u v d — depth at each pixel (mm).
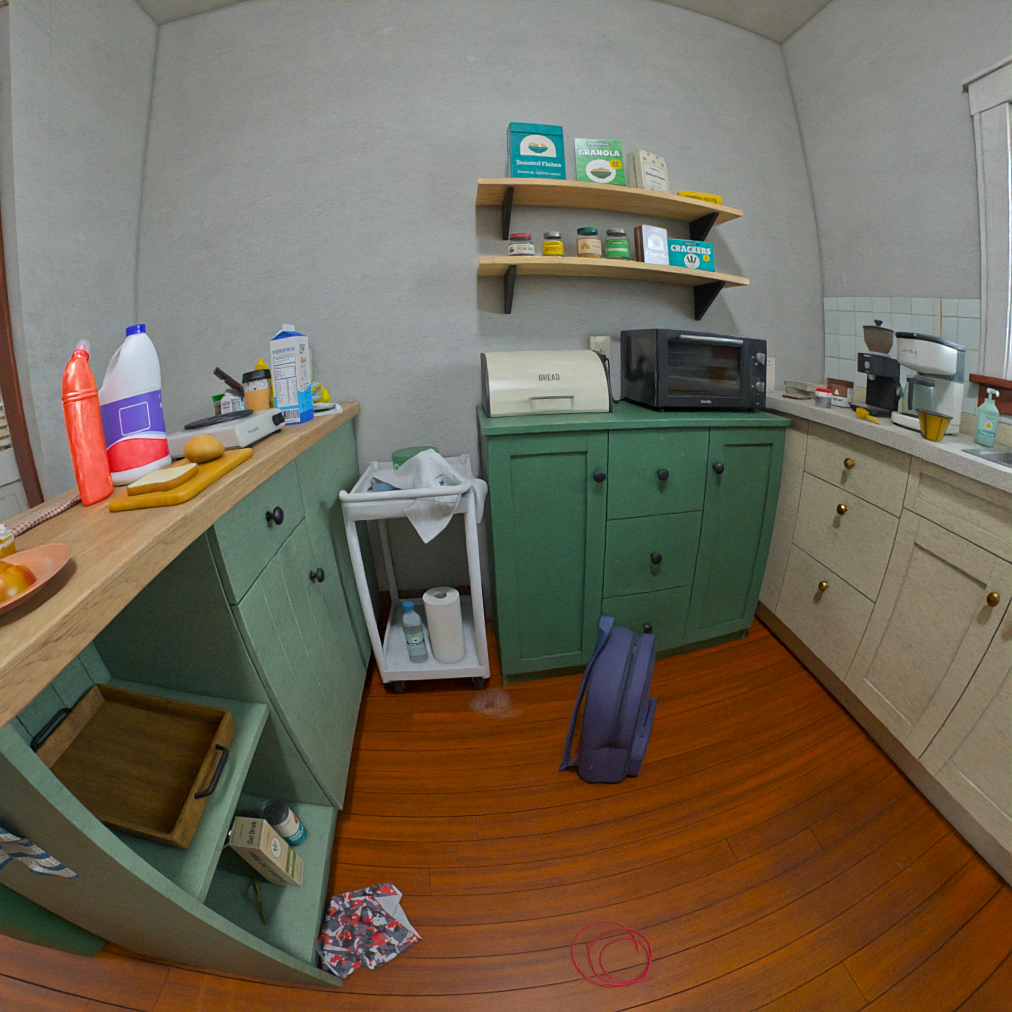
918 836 503
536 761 1061
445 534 1627
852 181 1085
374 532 1586
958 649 580
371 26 905
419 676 1257
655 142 1245
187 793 383
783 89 1151
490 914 589
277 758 676
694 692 1270
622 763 918
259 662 600
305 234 1208
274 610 698
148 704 512
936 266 850
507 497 1157
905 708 713
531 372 1231
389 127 1112
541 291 1405
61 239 653
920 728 638
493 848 776
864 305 1276
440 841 789
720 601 1391
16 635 149
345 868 667
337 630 1060
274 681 633
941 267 831
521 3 941
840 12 710
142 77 724
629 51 1071
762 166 1301
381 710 1247
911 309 1027
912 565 770
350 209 1208
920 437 754
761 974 365
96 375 955
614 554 1256
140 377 528
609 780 946
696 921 514
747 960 399
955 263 768
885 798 644
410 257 1305
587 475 1170
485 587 1718
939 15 447
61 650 177
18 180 456
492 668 1472
